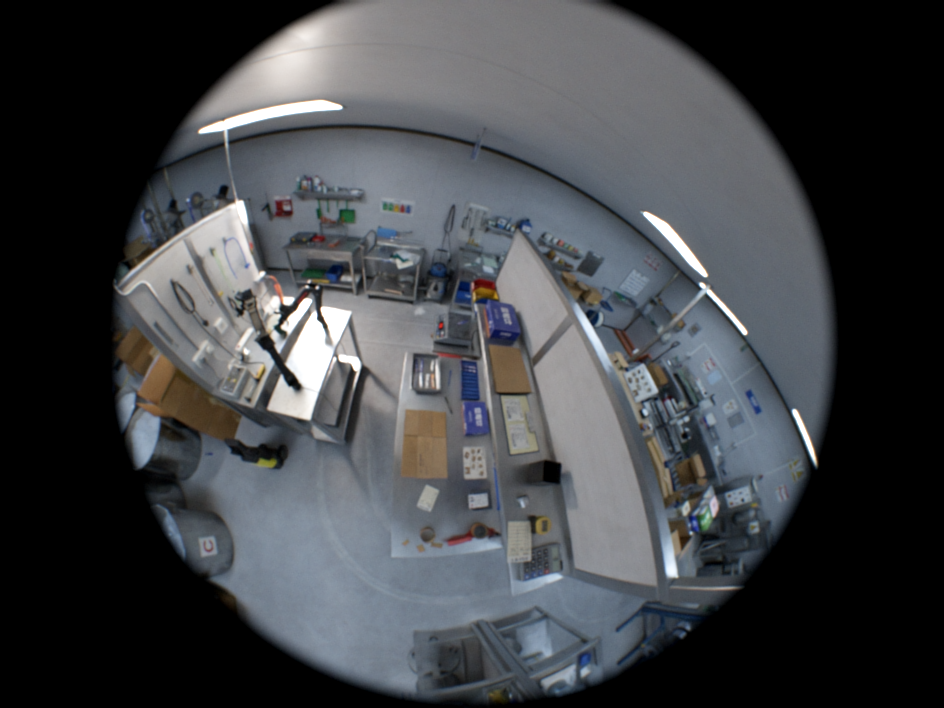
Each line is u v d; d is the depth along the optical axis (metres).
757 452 1.120
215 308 0.702
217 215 0.522
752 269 0.302
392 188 2.117
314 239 2.154
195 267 0.477
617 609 0.756
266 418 1.218
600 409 0.524
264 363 0.988
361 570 0.869
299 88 0.251
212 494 0.610
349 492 1.290
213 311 0.687
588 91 0.193
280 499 0.975
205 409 0.754
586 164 0.809
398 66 0.236
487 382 0.849
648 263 3.174
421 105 0.619
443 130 1.332
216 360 0.741
